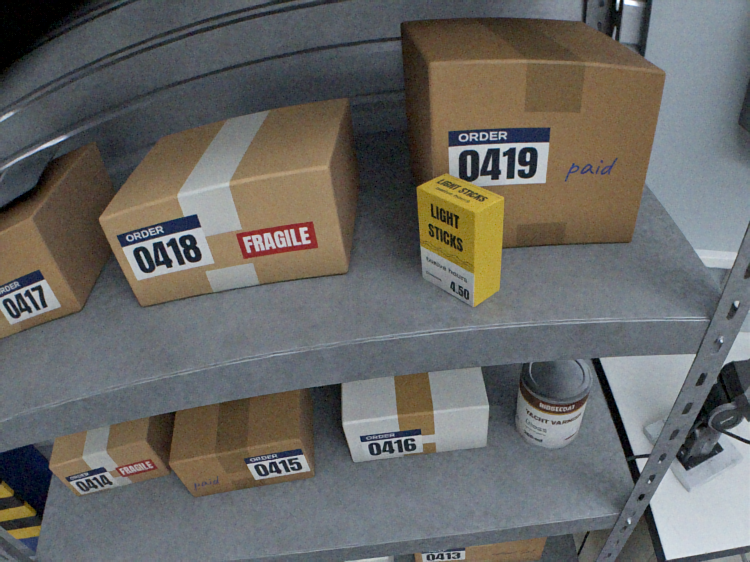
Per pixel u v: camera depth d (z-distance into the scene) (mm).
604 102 357
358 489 814
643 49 533
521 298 460
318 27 489
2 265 399
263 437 740
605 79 336
